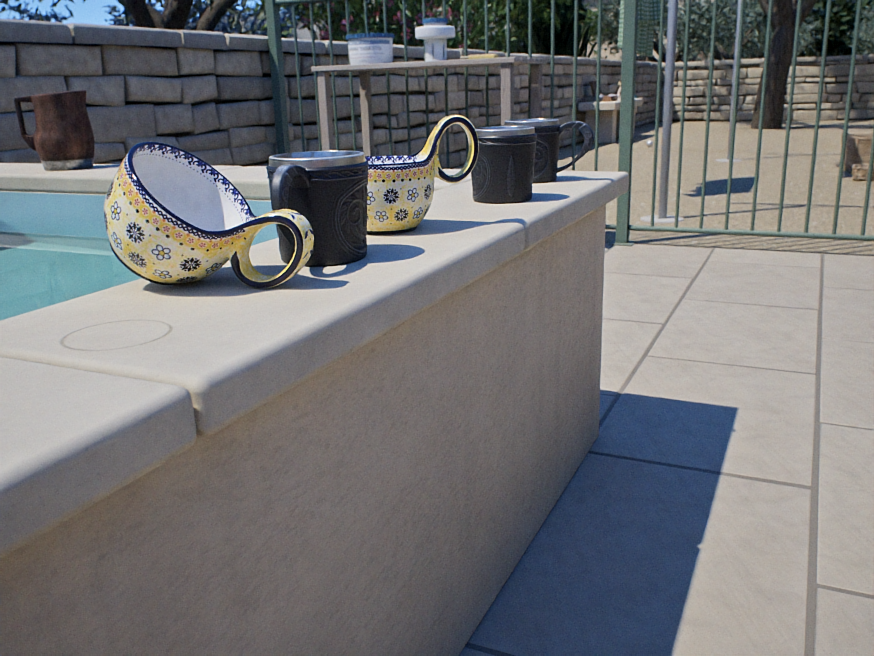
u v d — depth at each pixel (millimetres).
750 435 1594
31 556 410
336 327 600
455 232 923
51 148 1852
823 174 5731
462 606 989
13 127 2796
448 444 898
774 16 10482
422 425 830
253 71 3939
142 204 633
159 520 492
